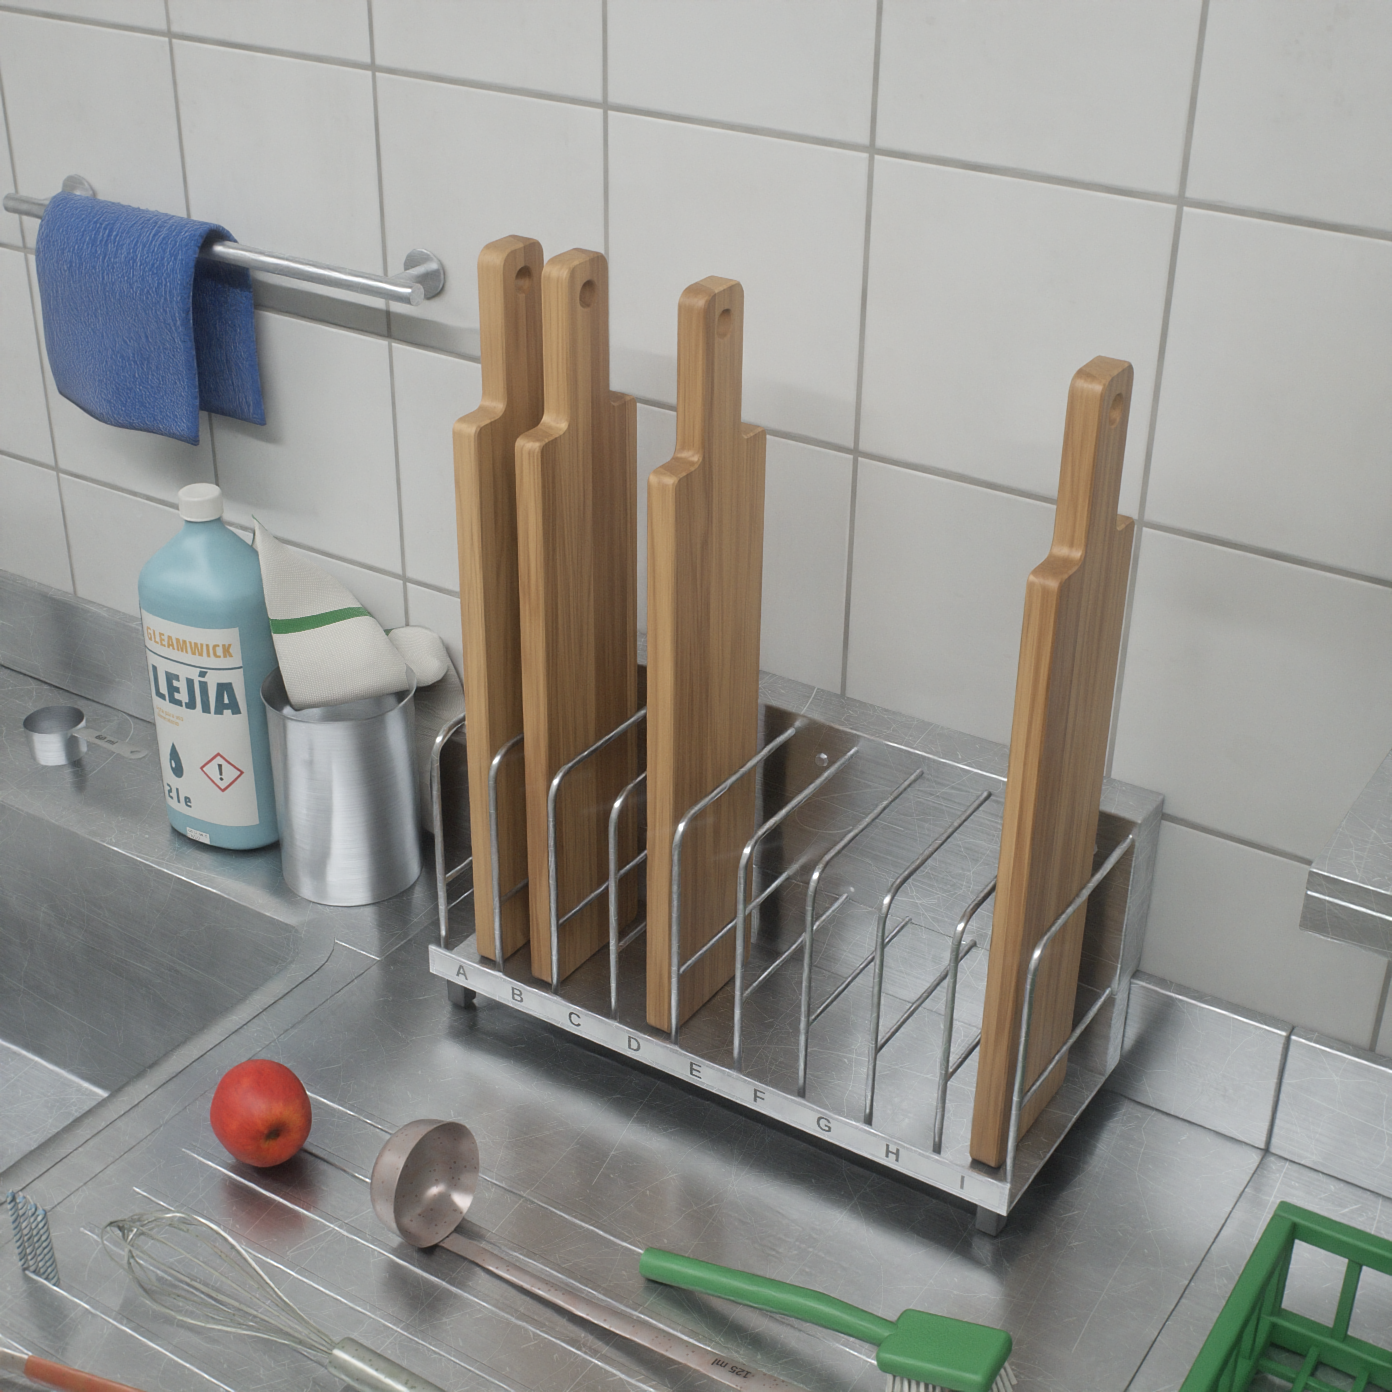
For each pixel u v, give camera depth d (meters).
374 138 1.474
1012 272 1.245
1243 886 1.331
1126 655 1.309
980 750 1.377
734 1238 1.308
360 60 1.453
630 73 1.335
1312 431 1.182
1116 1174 1.365
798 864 1.474
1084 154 1.190
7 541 1.912
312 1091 1.424
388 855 1.615
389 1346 1.224
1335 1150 1.354
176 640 1.604
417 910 1.621
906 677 1.411
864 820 1.321
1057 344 1.248
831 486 1.381
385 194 1.490
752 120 1.300
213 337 1.613
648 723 1.318
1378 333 1.139
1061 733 1.183
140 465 1.763
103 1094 1.838
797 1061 1.409
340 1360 1.179
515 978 1.454
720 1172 1.361
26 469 1.852
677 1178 1.356
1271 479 1.208
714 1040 1.428
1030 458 1.290
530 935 1.466
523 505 1.301
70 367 1.640
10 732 1.857
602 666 1.412
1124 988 1.378
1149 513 1.260
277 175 1.540
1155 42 1.141
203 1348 1.221
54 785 1.778
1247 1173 1.367
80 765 1.808
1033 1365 1.218
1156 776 1.334
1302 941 1.324
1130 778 1.345
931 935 1.433
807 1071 1.400
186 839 1.706
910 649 1.400
